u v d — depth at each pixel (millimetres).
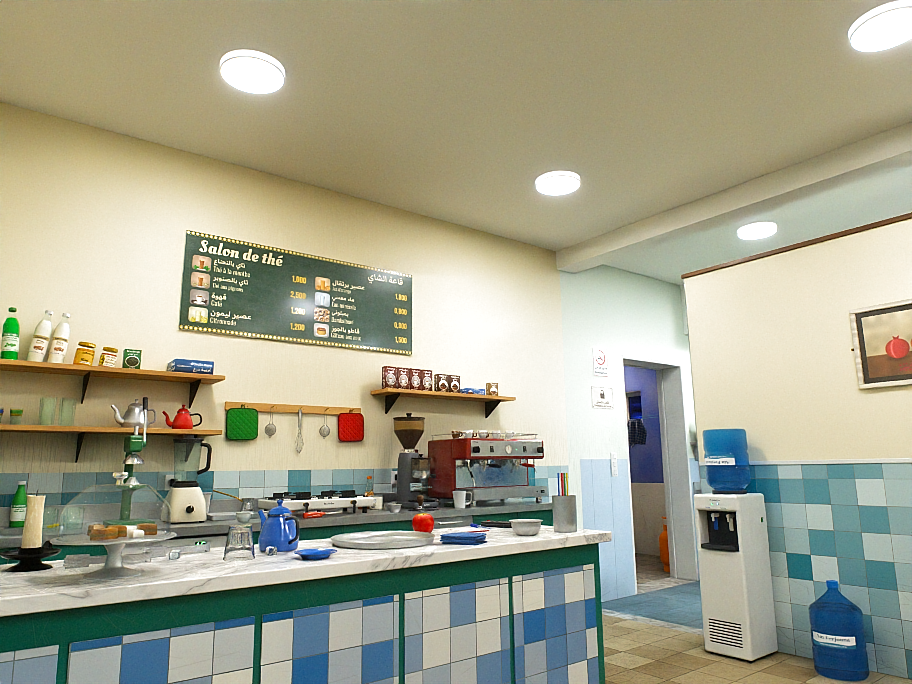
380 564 1742
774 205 4342
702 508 4014
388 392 4230
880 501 3543
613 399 5920
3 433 3059
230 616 1520
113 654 1355
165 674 1409
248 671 1518
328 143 3775
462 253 5067
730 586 3810
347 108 3407
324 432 4096
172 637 1430
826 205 4781
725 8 2676
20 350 3157
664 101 3376
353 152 3889
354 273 4406
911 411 3472
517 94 3299
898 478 3486
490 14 2703
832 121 3585
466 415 4828
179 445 3546
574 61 3030
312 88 3219
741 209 4407
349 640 1687
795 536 3886
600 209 4818
